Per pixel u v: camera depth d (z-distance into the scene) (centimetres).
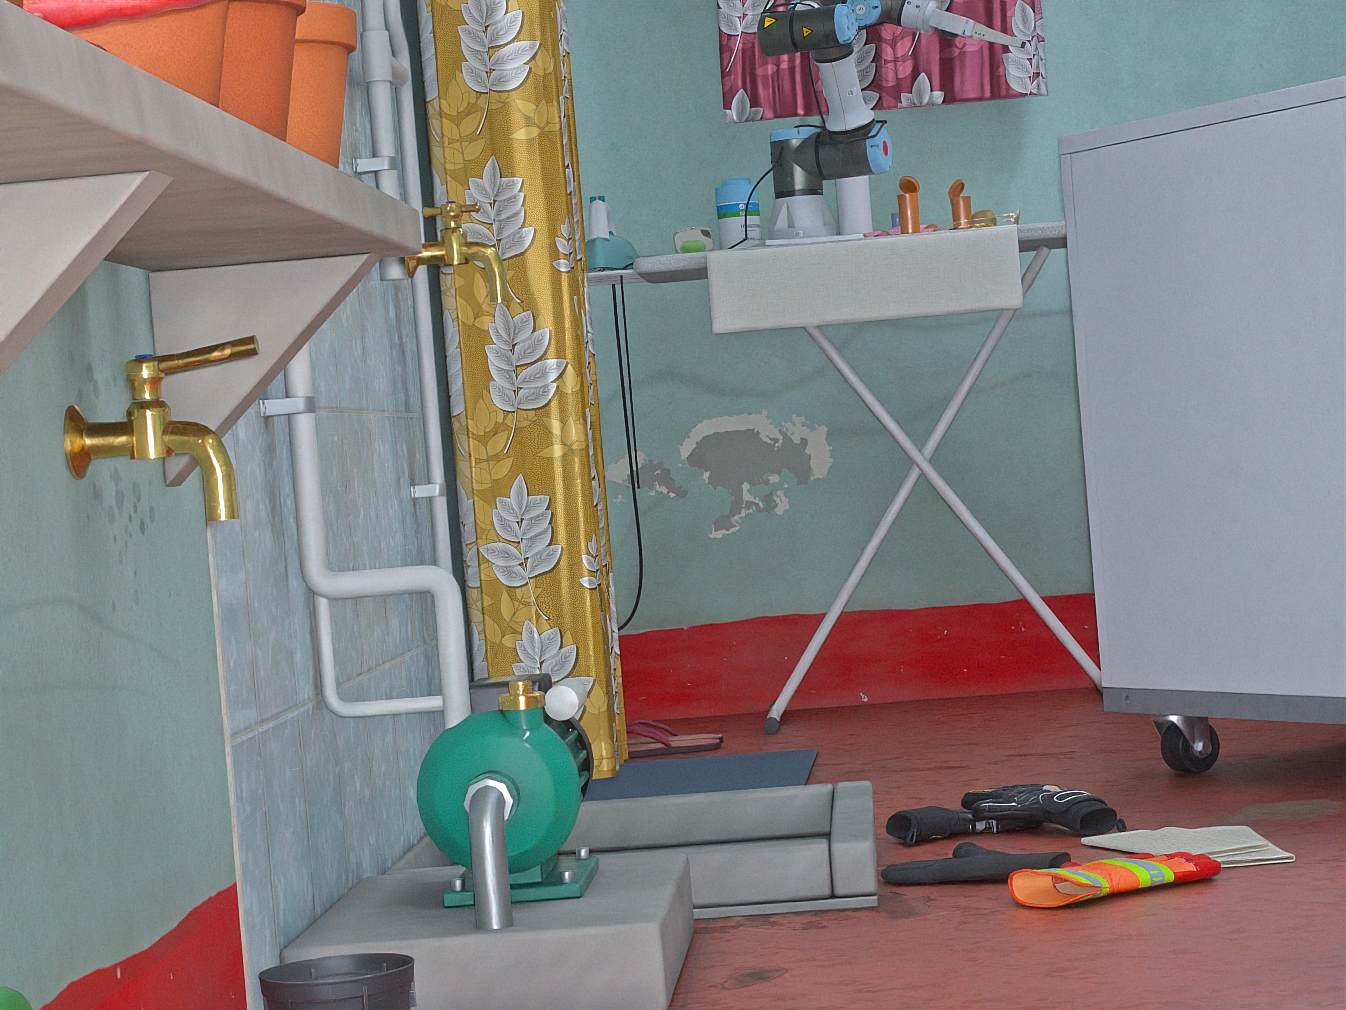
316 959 260.8
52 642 217.0
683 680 600.8
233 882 269.8
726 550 599.6
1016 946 308.0
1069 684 596.2
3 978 198.7
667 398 599.6
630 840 398.0
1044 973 291.7
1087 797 387.2
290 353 256.9
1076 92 593.4
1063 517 595.5
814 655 573.9
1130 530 434.3
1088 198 436.5
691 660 600.6
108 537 235.4
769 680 599.7
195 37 199.9
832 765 492.1
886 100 584.6
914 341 596.4
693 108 598.0
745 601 599.7
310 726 311.9
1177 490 424.6
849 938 321.3
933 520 597.0
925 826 389.4
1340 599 397.8
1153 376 427.1
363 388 362.7
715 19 597.3
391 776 360.2
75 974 216.0
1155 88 592.4
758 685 599.9
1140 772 448.0
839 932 325.7
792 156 559.1
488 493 414.7
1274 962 287.6
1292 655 406.7
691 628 600.4
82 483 228.9
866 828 351.5
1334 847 357.8
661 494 600.2
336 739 326.1
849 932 325.2
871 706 592.9
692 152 598.2
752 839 397.3
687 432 599.6
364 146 378.4
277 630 298.8
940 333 596.1
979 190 595.0
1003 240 548.6
